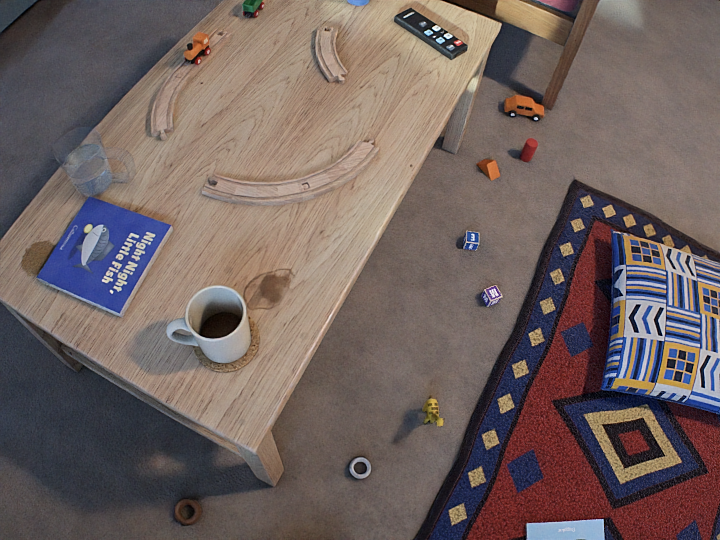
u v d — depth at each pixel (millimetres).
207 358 848
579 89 1786
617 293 1365
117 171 994
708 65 1947
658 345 1266
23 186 1489
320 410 1277
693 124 1774
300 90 1101
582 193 1579
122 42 1763
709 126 1781
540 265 1464
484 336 1380
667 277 1338
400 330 1373
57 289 886
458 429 1277
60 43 1760
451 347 1362
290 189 981
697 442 1282
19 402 1227
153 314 879
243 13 1188
